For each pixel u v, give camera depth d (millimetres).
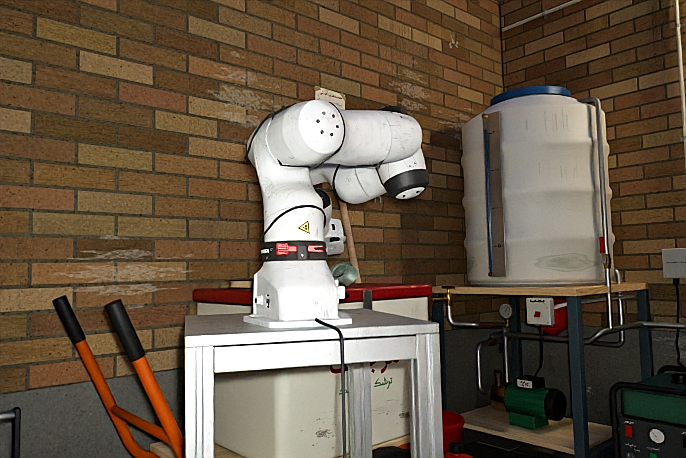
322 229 997
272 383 1303
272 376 1304
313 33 2217
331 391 1379
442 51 2780
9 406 1438
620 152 2626
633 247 2565
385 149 1087
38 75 1540
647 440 1919
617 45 2649
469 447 2631
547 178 2255
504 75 3125
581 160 2272
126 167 1684
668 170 2463
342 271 1545
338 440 1383
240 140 1959
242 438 1398
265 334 790
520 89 2446
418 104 2622
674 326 2316
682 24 2437
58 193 1552
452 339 2665
